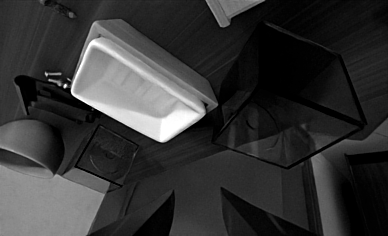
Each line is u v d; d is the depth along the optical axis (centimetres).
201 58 21.4
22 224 53.0
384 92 20.5
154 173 47.0
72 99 30.4
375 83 19.9
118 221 10.0
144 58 17.9
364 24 16.2
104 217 64.2
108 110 23.0
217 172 94.4
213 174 93.2
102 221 63.4
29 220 54.1
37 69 27.3
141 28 20.0
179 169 89.2
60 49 23.9
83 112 29.7
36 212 55.6
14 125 33.8
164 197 13.3
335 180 208.0
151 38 20.6
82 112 29.8
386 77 19.2
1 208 51.7
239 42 19.3
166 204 12.8
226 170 96.5
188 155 37.6
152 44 20.0
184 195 84.0
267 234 8.0
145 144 37.4
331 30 17.0
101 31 16.6
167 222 12.9
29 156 32.2
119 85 23.1
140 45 18.3
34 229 54.1
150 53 18.6
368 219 163.1
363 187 176.8
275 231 8.2
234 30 18.5
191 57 21.5
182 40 20.2
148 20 19.3
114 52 16.6
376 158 187.4
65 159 50.5
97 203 65.6
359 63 18.7
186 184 86.7
